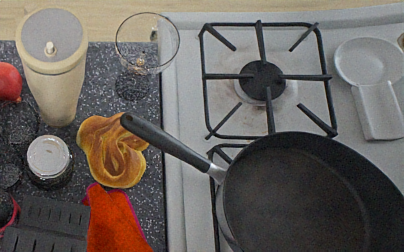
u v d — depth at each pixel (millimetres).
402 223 600
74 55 513
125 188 720
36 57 638
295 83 775
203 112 768
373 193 632
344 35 801
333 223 647
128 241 677
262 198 664
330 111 721
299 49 798
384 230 619
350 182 659
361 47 784
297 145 673
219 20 816
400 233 600
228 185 674
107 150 693
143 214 704
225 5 1884
